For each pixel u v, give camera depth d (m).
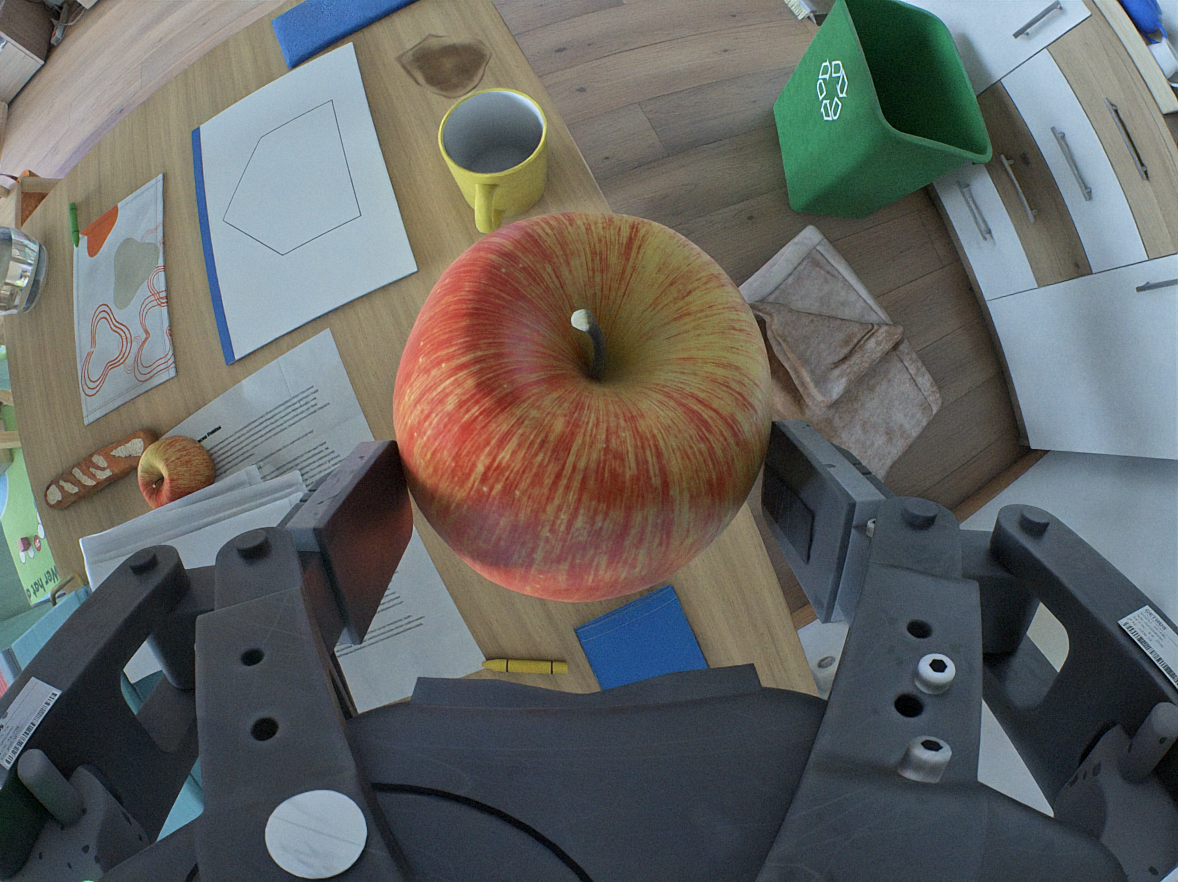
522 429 0.075
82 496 0.408
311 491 0.091
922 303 1.256
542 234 0.088
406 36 0.435
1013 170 0.877
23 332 0.409
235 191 0.425
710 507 0.083
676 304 0.091
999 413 1.284
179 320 0.431
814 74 0.932
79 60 1.022
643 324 0.093
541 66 1.173
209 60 0.417
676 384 0.086
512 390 0.077
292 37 0.417
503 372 0.078
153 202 0.419
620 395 0.087
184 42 1.080
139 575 0.054
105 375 0.422
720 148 1.209
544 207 0.452
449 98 0.442
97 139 1.069
